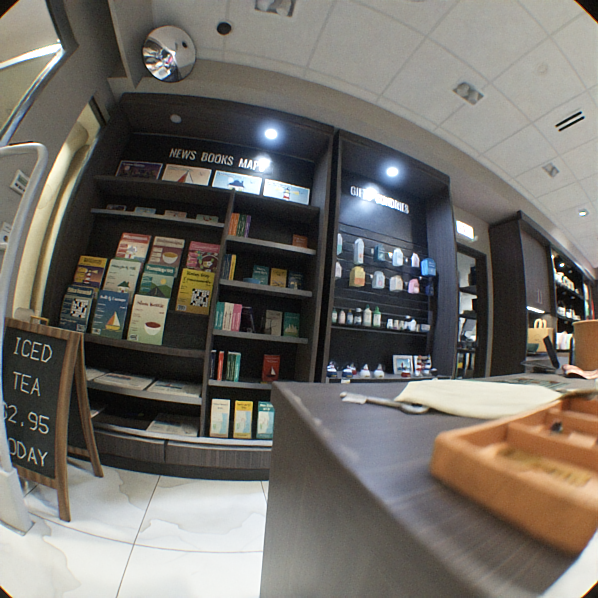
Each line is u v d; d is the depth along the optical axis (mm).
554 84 792
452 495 75
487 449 104
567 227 2410
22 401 644
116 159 1438
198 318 1374
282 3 834
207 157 1674
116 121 1248
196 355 1288
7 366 656
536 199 2146
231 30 1012
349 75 1364
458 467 82
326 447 130
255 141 1737
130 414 1273
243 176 1738
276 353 1692
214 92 1337
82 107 956
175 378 1491
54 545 390
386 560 61
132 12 631
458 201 2303
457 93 1258
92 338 1127
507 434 110
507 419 113
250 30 1037
